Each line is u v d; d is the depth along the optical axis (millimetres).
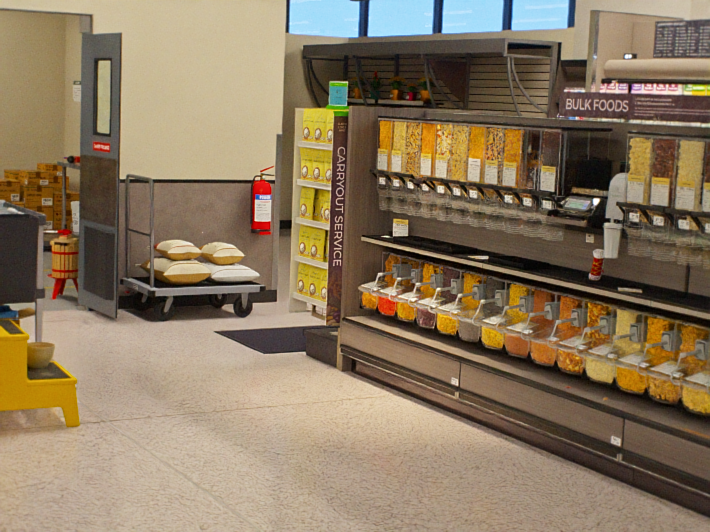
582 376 5878
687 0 10916
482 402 6355
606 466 5693
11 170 13717
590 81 10523
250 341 8437
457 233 7046
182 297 9731
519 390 6105
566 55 12311
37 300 6747
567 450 5924
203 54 9571
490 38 12214
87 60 9109
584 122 6446
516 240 6589
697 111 5797
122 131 9342
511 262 6348
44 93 14157
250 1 9700
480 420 6515
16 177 13521
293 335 8711
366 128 7516
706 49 9938
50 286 10459
